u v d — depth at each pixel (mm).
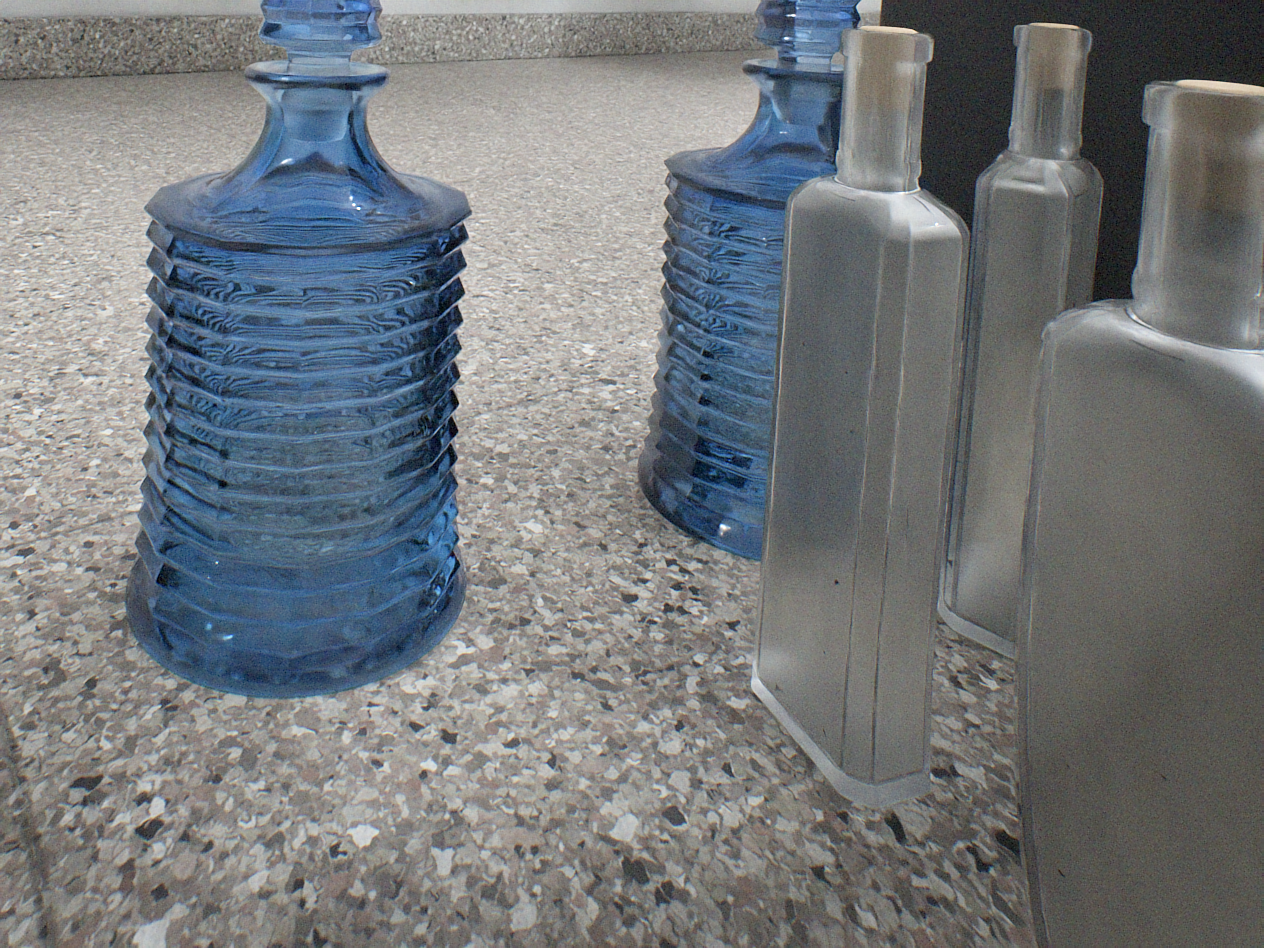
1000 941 262
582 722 310
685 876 263
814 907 260
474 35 1968
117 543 389
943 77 643
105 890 256
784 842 274
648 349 604
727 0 2412
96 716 304
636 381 559
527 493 440
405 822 273
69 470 440
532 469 461
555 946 246
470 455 471
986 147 629
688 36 2321
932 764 303
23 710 305
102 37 1558
